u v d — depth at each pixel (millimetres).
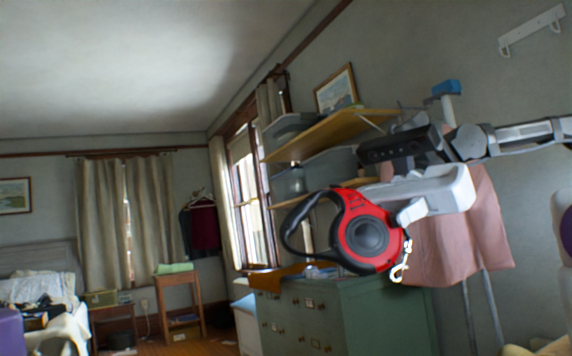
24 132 4134
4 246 3955
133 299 4493
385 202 519
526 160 1359
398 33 1914
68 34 2466
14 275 3795
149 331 4474
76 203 4322
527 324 1382
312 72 2711
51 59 2736
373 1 2059
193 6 2434
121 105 3899
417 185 497
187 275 4190
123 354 3685
